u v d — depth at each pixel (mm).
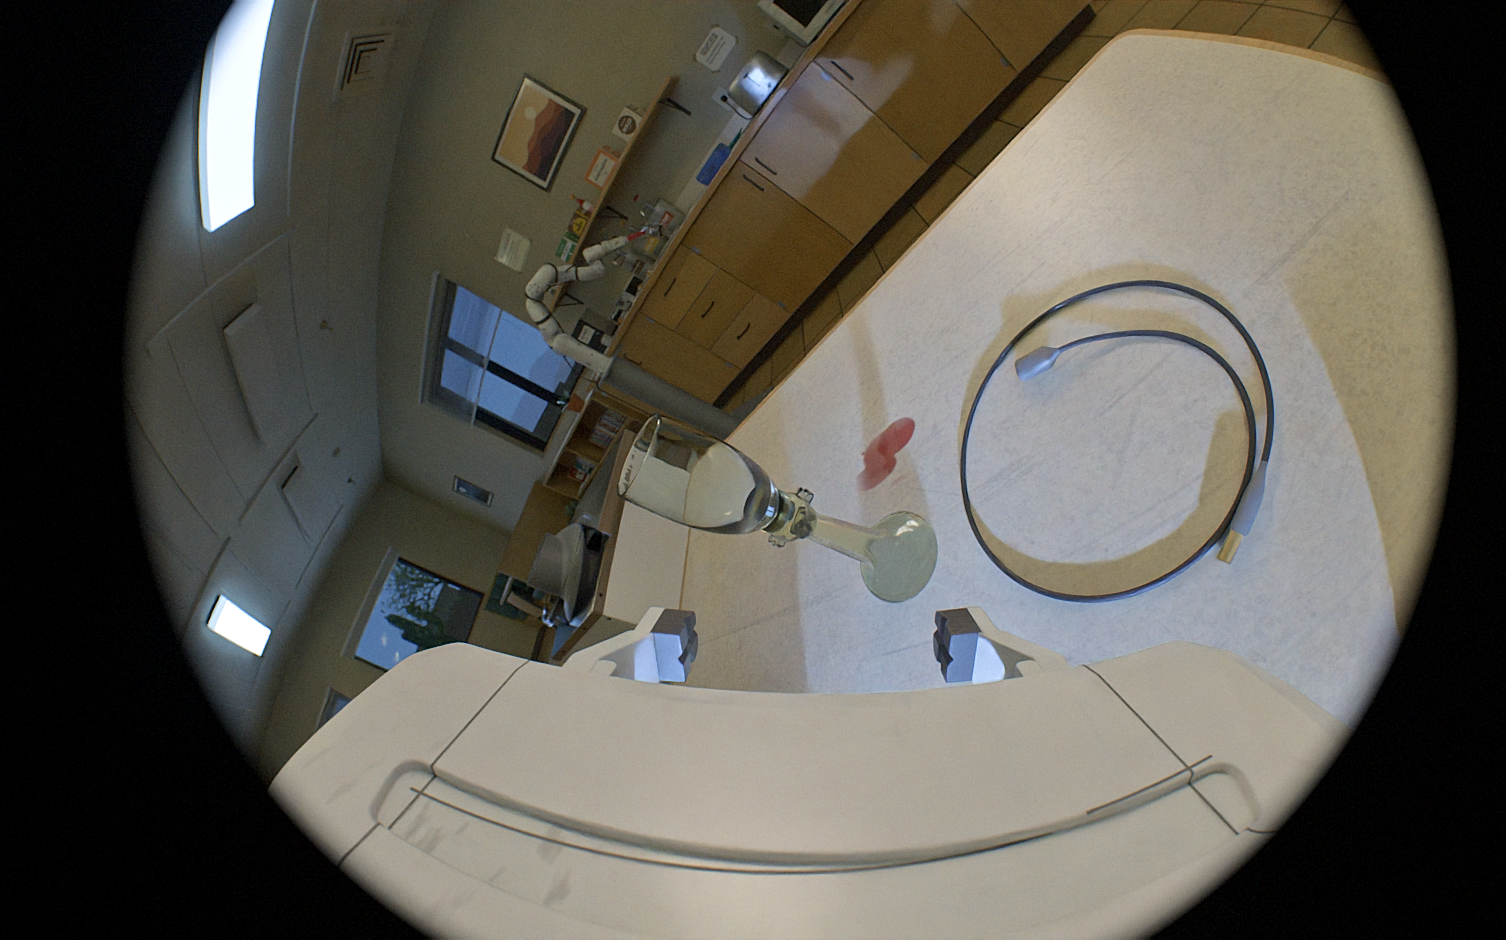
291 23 772
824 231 2130
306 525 2545
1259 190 142
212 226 849
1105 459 174
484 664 74
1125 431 172
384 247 2558
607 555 1006
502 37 1802
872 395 359
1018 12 1413
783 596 322
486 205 2462
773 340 2667
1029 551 185
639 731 63
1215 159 170
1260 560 99
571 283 2895
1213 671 56
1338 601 67
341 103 1388
